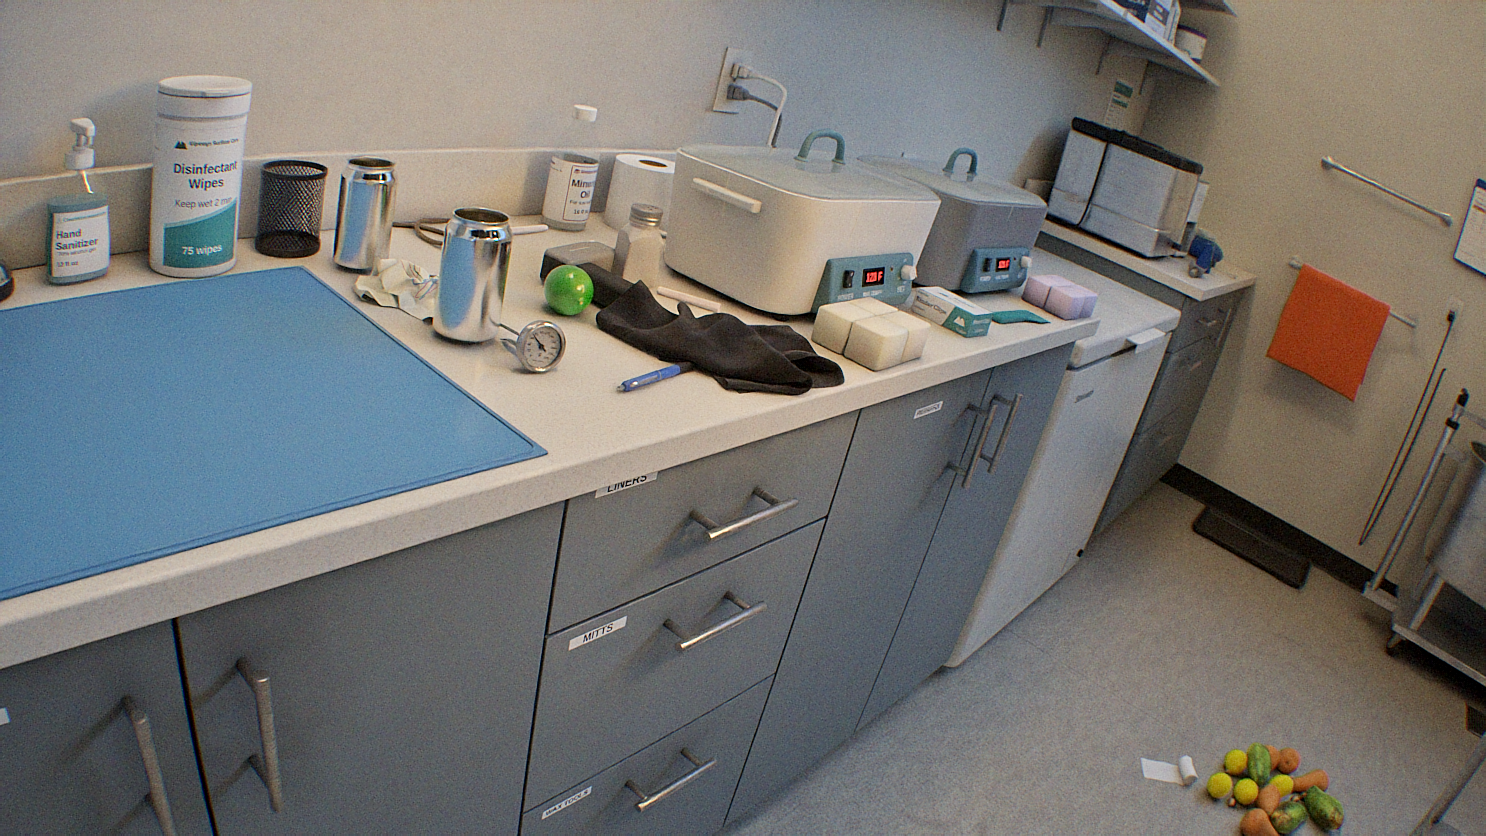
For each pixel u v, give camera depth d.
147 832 0.571
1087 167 2.556
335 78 1.041
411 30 1.088
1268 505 3.238
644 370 0.924
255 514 0.560
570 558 0.830
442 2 1.101
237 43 0.919
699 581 1.018
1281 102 2.906
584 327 0.992
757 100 1.543
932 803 1.717
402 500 0.625
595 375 0.887
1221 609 2.668
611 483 0.777
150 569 0.486
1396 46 2.542
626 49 1.370
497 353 0.882
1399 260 2.726
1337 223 2.864
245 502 0.568
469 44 1.164
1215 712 2.157
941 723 1.947
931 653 1.853
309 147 1.060
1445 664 2.621
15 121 0.748
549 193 1.294
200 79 0.850
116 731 0.523
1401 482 2.851
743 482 0.995
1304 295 2.860
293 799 0.684
